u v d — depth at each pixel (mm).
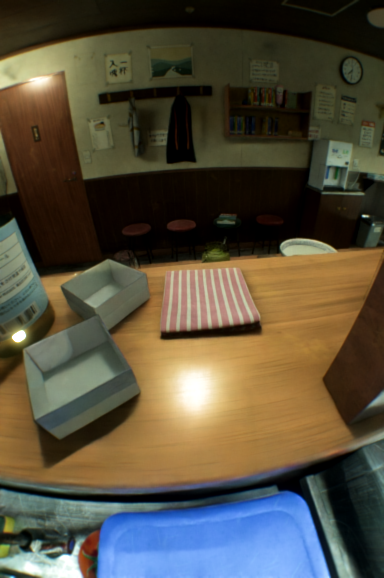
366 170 2276
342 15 1039
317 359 203
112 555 119
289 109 1758
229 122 1800
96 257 2566
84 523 226
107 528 137
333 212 2217
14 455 127
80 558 159
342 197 2128
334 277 321
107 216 2315
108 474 126
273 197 2394
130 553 122
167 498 309
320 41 1496
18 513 218
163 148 2008
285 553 117
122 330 249
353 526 167
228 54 1575
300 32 1432
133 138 1872
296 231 2660
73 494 269
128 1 1005
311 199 2278
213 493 312
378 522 135
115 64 1527
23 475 116
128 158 2020
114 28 1344
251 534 134
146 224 2311
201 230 2532
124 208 2292
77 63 1471
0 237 172
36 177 1973
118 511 246
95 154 1953
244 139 2029
